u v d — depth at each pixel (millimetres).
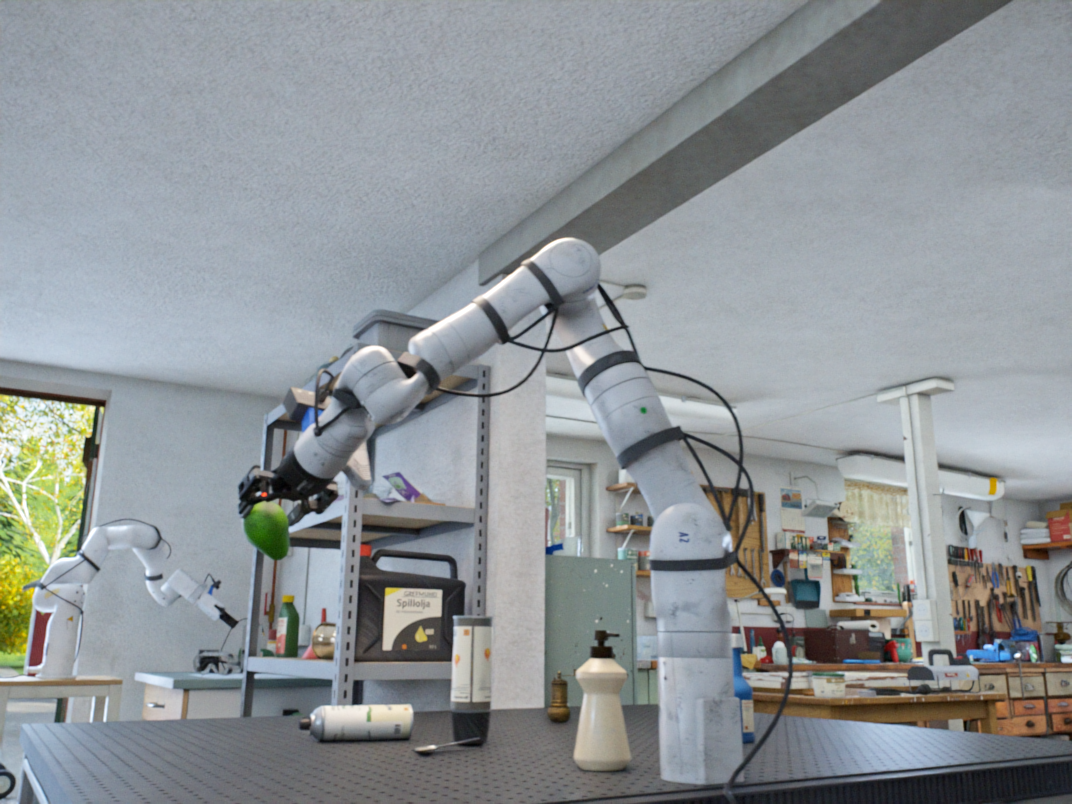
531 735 1633
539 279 1273
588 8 1722
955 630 6605
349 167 2303
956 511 6987
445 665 2410
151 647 3959
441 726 1799
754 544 5832
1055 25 1759
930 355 3753
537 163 2277
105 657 3862
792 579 5971
